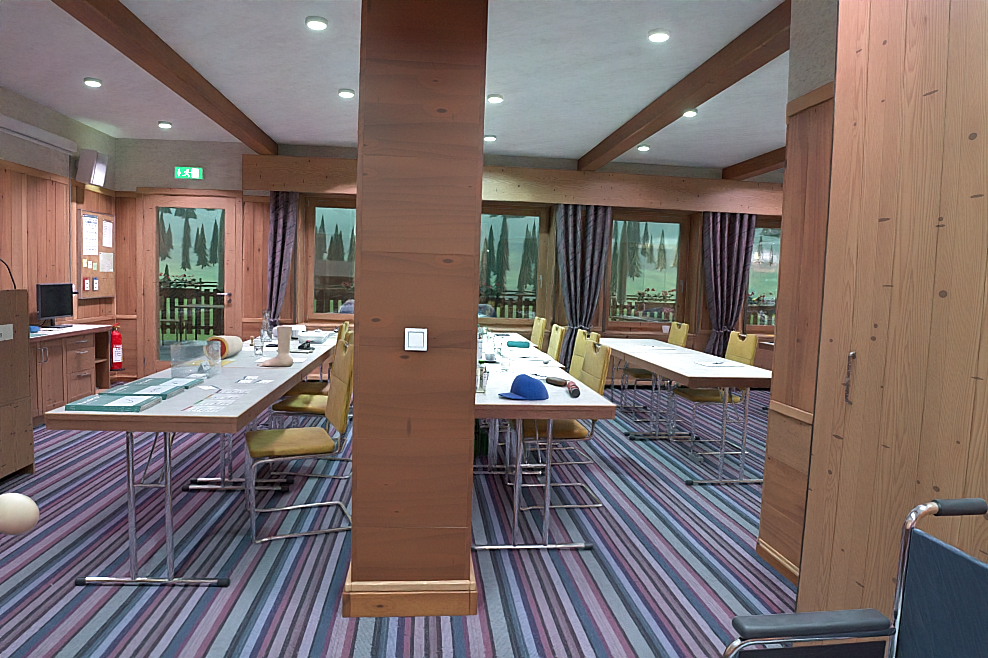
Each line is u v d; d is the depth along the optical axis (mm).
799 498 2714
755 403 7073
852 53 1886
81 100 5325
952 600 962
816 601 1999
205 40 3897
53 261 5763
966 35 1460
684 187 7405
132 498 2459
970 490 1431
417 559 2383
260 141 6301
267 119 5926
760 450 5002
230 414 2455
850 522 1854
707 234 7539
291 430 3318
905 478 1640
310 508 3445
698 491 3952
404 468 2349
